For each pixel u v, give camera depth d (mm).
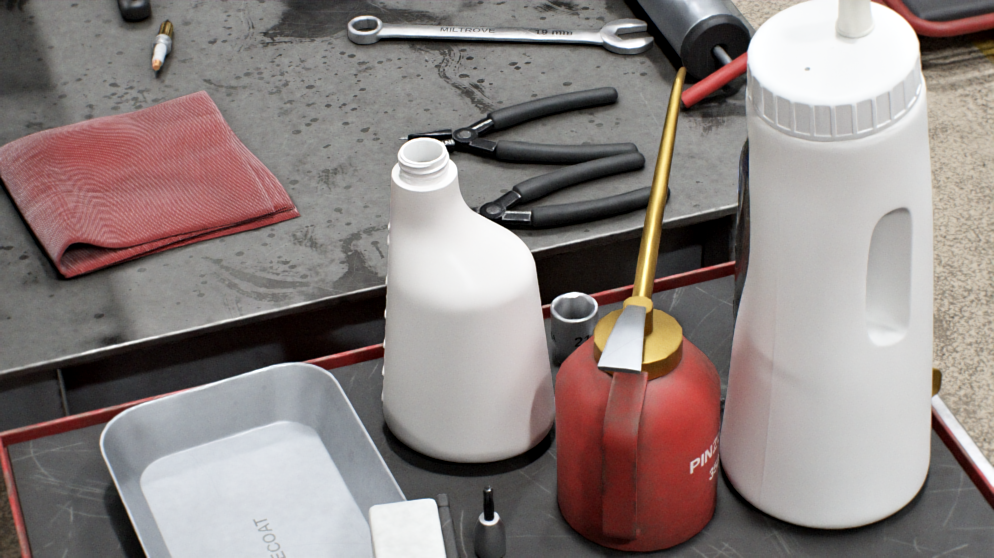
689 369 1181
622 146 1642
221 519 1236
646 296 1179
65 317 1524
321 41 1797
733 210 1601
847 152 1076
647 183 1624
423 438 1267
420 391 1248
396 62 1768
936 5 3326
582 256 1706
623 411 1151
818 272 1127
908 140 1088
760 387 1193
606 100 1703
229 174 1639
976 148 3212
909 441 1208
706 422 1184
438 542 951
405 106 1717
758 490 1229
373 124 1698
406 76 1751
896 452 1204
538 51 1773
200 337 1635
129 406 1327
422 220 1196
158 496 1253
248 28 1817
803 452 1198
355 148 1674
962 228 3061
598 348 1176
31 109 1732
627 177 1631
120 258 1565
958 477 1260
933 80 3357
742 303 1197
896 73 1065
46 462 1298
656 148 1659
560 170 1619
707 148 1657
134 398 1648
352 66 1765
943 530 1227
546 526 1241
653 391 1169
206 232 1588
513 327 1223
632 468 1155
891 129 1076
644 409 1168
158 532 1225
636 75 1740
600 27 1798
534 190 1604
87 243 1581
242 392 1290
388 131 1690
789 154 1088
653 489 1191
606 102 1705
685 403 1175
